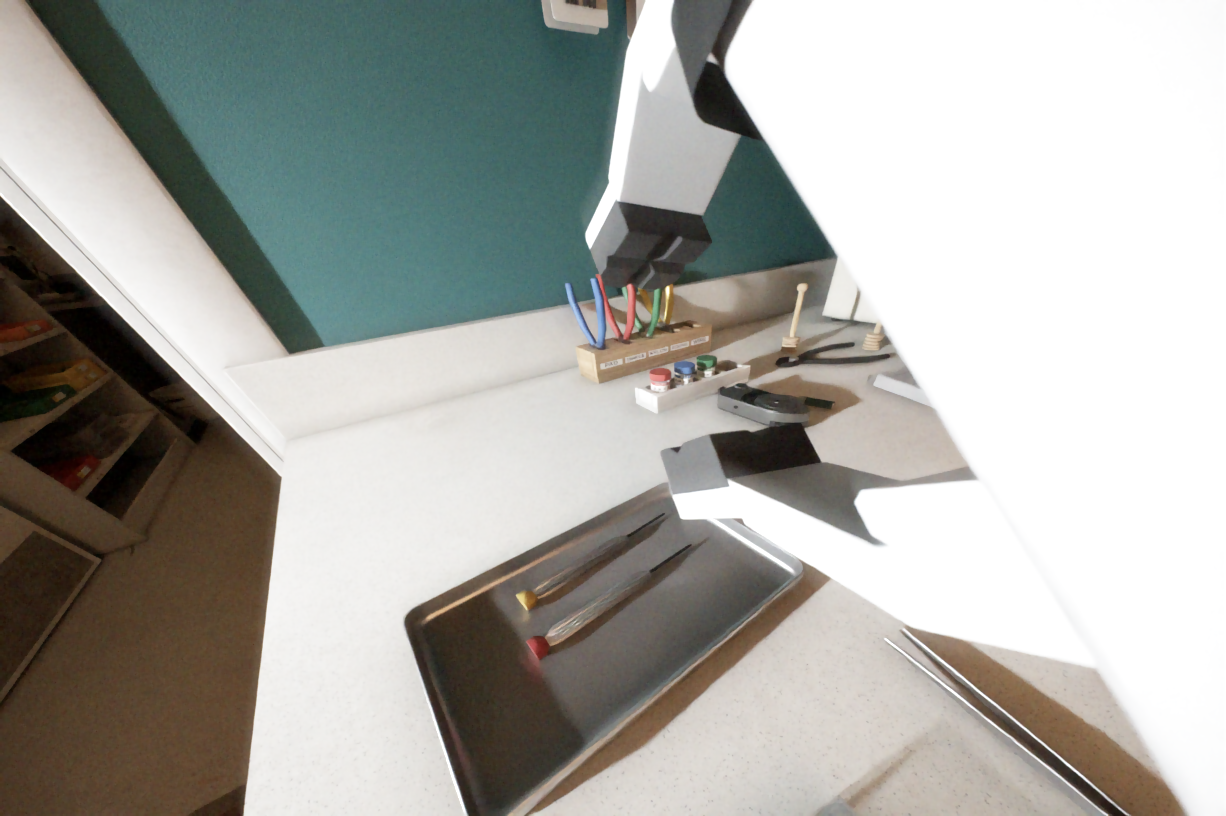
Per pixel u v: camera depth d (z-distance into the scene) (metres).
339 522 0.265
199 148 0.269
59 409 1.336
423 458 0.332
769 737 0.143
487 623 0.188
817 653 0.168
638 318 0.481
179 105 0.255
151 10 0.233
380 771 0.141
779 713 0.150
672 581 0.202
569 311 0.464
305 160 0.299
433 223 0.363
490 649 0.176
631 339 0.466
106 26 0.228
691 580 0.202
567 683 0.161
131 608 1.127
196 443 2.039
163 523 1.465
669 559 0.210
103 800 0.736
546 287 0.455
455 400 0.439
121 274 0.275
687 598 0.193
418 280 0.382
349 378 0.377
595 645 0.175
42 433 1.438
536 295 0.454
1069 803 0.123
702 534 0.230
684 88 0.053
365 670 0.174
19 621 1.009
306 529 0.261
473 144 0.348
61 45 0.223
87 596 1.177
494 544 0.238
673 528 0.236
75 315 2.031
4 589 1.013
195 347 0.315
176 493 1.637
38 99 0.223
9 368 1.528
